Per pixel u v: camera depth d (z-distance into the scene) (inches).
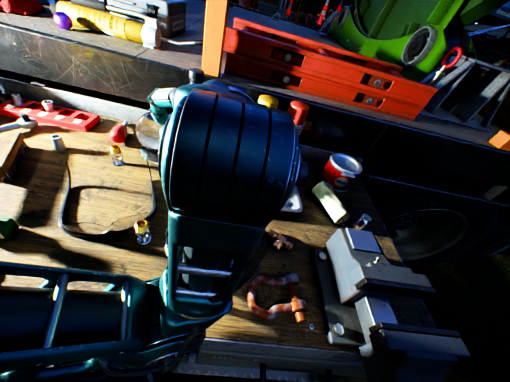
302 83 28.02
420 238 53.64
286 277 16.15
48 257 14.39
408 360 10.65
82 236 15.67
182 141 3.51
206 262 6.39
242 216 4.37
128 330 8.26
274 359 15.56
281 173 3.82
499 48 251.33
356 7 72.83
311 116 26.64
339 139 28.67
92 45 22.65
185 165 3.57
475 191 38.00
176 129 3.73
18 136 19.26
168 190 4.10
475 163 30.58
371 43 57.14
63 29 25.42
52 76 24.38
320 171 29.24
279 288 16.46
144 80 24.38
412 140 28.44
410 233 55.37
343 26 76.85
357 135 28.19
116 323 8.43
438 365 10.96
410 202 39.48
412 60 41.24
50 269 7.53
